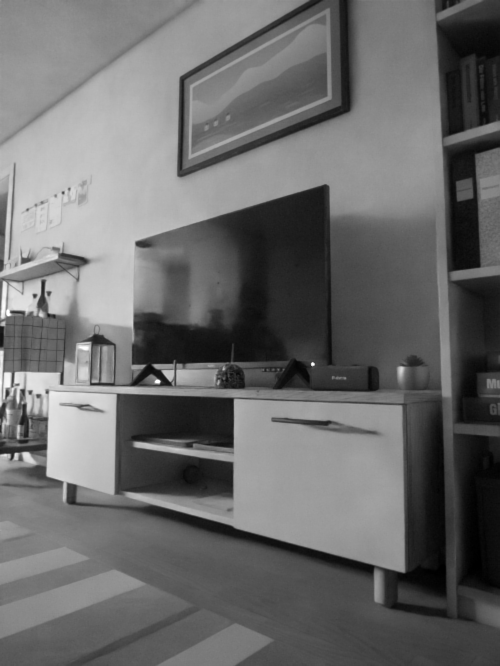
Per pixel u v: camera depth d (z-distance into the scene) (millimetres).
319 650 944
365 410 1137
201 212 2184
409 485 1080
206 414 2047
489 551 1057
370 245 1627
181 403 2002
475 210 1132
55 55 2717
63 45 2634
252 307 1647
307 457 1230
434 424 1212
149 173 2461
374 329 1596
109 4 2340
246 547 1537
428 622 1052
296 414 1262
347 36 1739
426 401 1172
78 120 2984
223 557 1449
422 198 1521
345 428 1167
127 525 1761
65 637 974
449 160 1202
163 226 2354
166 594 1182
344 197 1706
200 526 1757
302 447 1242
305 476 1230
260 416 1339
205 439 1708
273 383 1849
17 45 2627
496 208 1102
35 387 3083
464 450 1158
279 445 1290
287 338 1542
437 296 1469
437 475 1210
